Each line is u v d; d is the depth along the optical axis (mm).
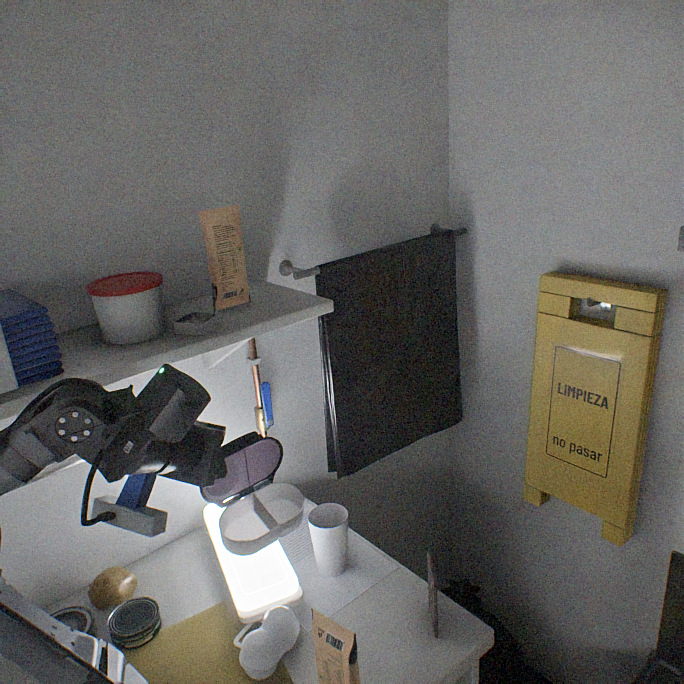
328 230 1328
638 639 1495
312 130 1240
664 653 1434
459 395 1596
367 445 1439
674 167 1130
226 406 1258
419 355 1490
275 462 907
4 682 948
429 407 1541
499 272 1508
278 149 1198
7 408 753
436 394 1541
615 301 1228
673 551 1345
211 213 998
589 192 1271
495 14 1322
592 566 1541
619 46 1145
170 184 1070
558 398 1387
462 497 1853
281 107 1181
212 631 1012
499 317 1548
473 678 1032
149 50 994
